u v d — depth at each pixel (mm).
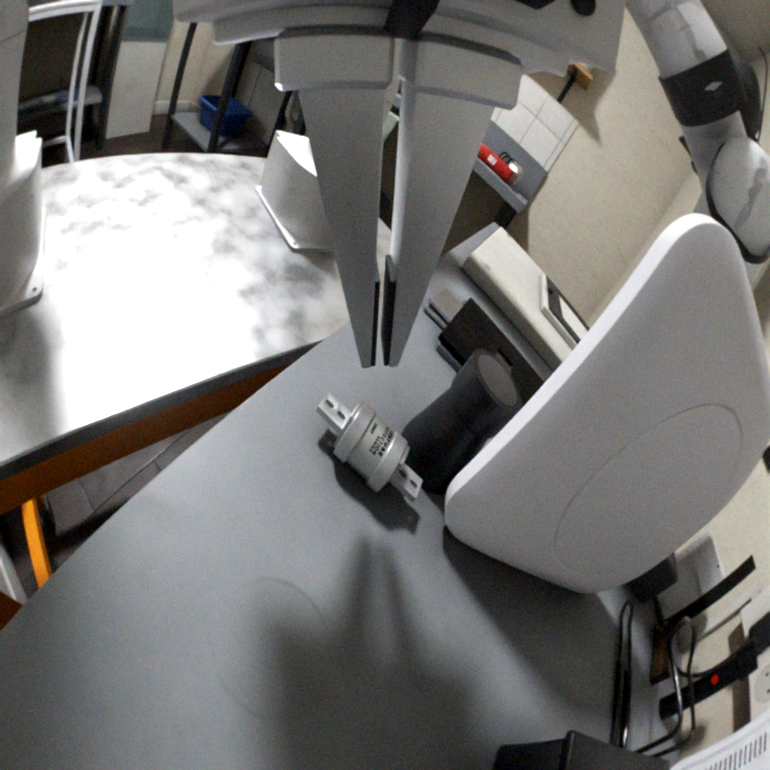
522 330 452
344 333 237
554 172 1281
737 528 255
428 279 100
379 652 124
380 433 162
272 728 84
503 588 179
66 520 517
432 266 97
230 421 151
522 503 139
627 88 931
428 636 139
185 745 62
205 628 94
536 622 175
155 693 68
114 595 78
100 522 586
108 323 186
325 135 68
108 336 181
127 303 204
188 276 257
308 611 120
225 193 361
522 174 1244
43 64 683
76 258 188
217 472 133
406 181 80
